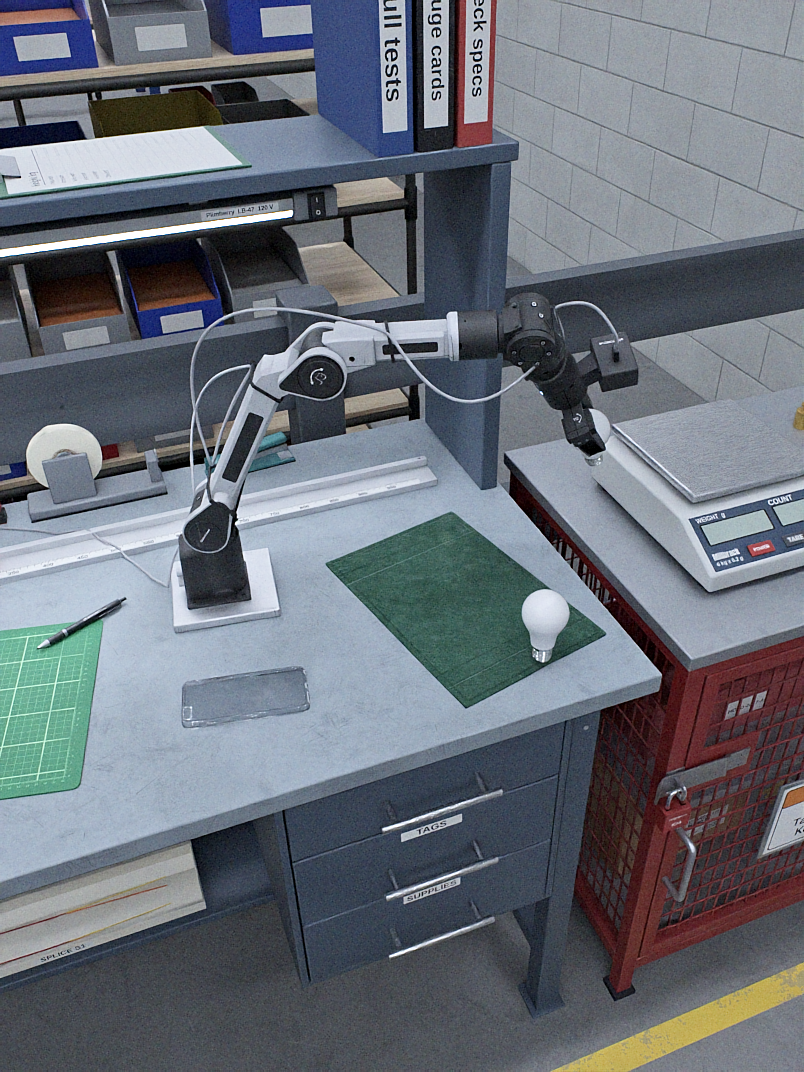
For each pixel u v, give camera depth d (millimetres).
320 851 1226
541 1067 1682
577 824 1439
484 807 1305
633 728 1484
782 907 1830
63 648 1271
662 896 1615
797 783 1565
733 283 2163
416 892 1364
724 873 1681
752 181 3137
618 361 1156
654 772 1426
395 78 1146
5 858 1010
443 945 1871
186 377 1803
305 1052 1711
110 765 1110
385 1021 1753
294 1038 1731
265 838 1405
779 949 1850
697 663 1244
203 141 1264
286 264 2614
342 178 1188
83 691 1205
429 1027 1742
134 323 2491
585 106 3969
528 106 4419
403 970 1831
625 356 1158
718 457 1426
